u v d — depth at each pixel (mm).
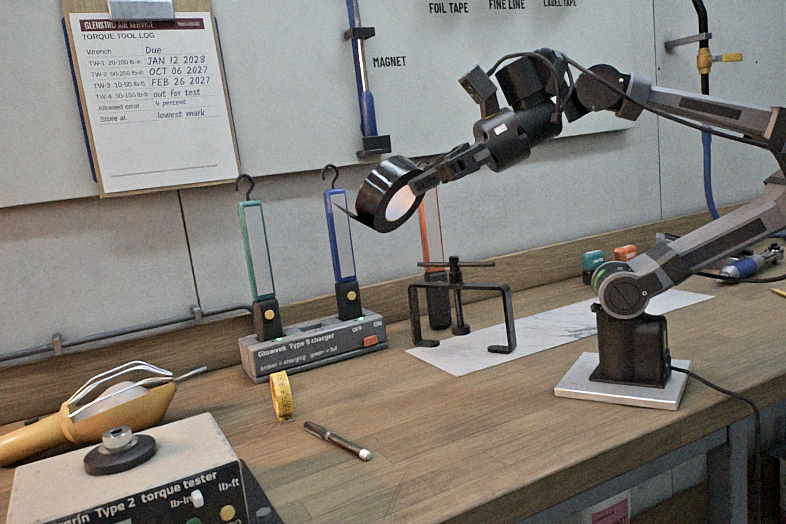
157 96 1019
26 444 823
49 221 1004
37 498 564
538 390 867
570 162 1488
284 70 1125
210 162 1063
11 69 937
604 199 1551
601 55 1464
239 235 1142
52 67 962
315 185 1199
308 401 926
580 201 1516
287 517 633
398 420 823
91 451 622
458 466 690
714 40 1672
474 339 1115
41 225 999
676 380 819
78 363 1024
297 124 1146
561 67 783
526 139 782
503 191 1407
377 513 620
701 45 1504
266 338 1056
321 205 1209
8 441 821
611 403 802
